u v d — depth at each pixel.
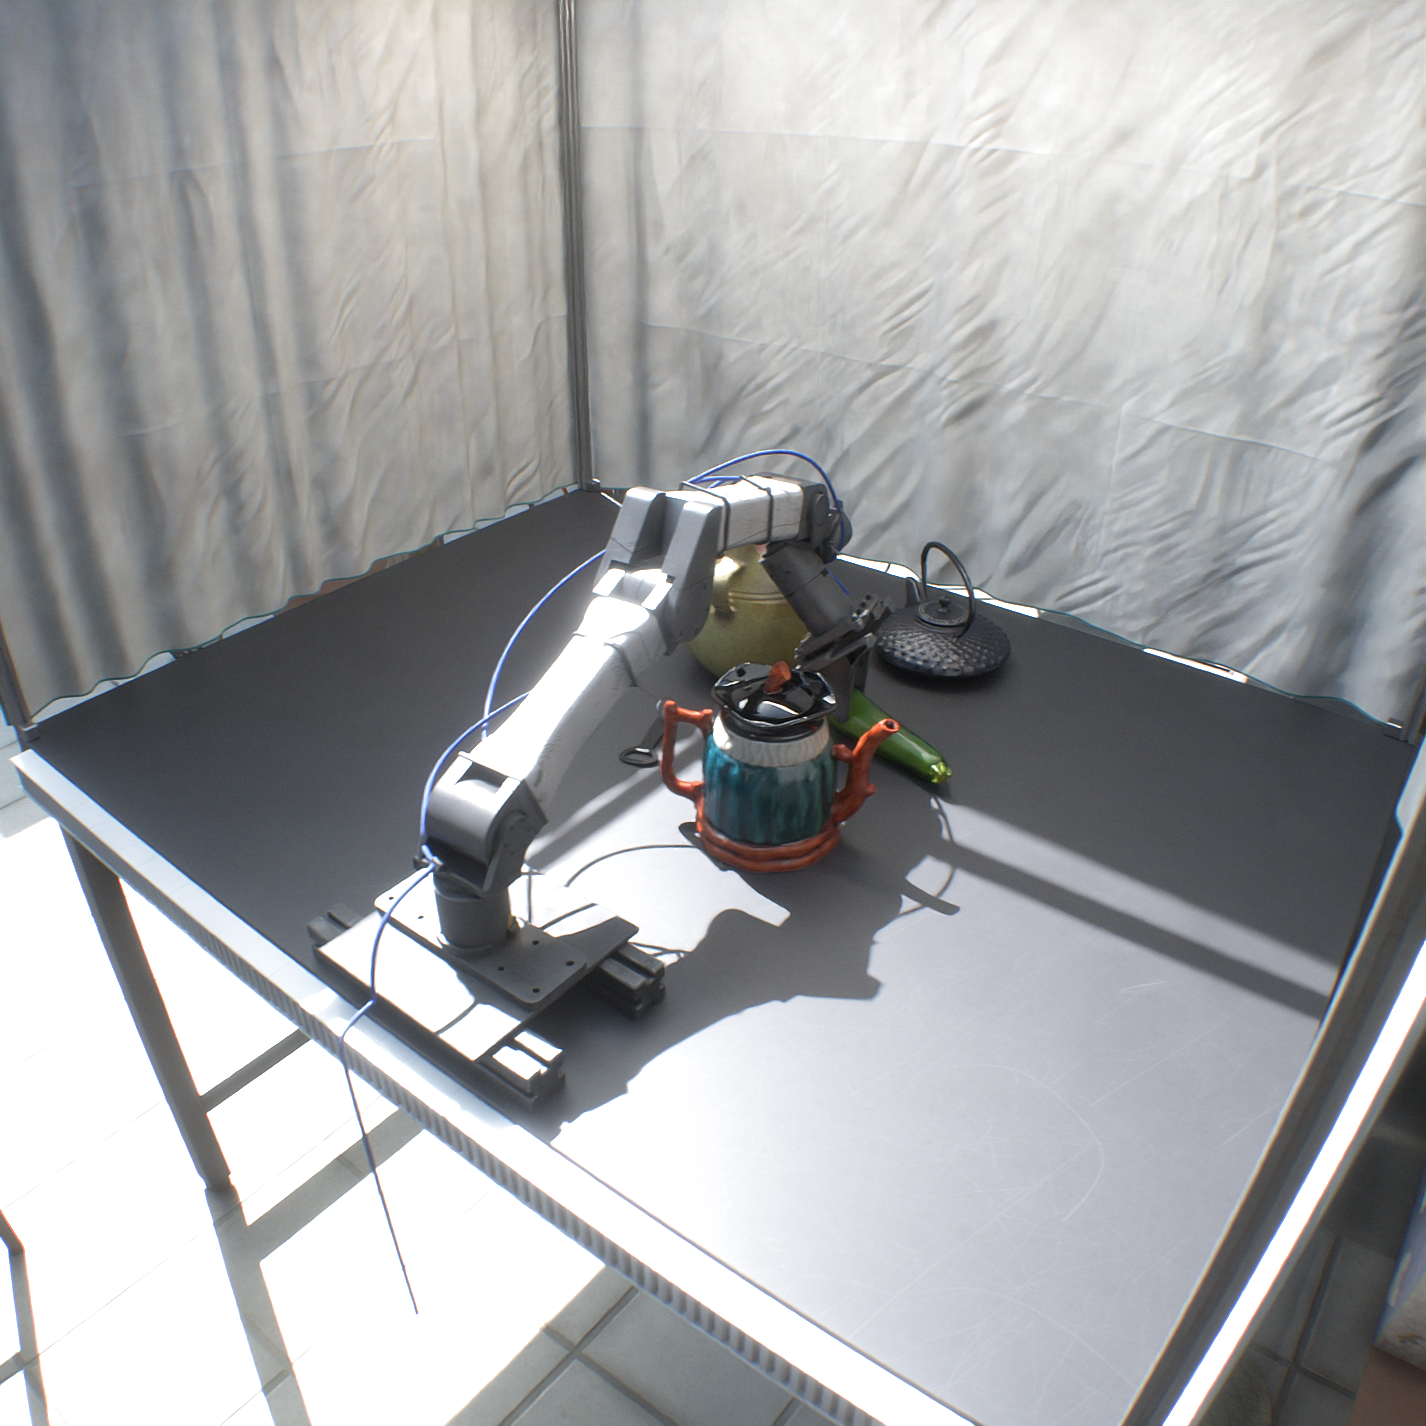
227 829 1.166
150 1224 1.724
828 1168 0.811
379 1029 0.933
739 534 1.087
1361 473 1.235
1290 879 1.083
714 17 1.507
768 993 0.967
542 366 1.891
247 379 1.453
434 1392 1.505
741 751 1.067
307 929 0.983
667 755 1.150
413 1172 1.839
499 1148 0.830
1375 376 1.179
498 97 1.621
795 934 1.031
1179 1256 0.732
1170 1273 0.721
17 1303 1.577
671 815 1.189
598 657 0.964
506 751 0.917
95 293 1.258
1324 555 1.299
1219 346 1.286
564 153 1.734
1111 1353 0.674
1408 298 1.125
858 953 1.009
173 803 1.205
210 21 1.237
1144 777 1.242
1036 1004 0.949
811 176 1.535
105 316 1.275
